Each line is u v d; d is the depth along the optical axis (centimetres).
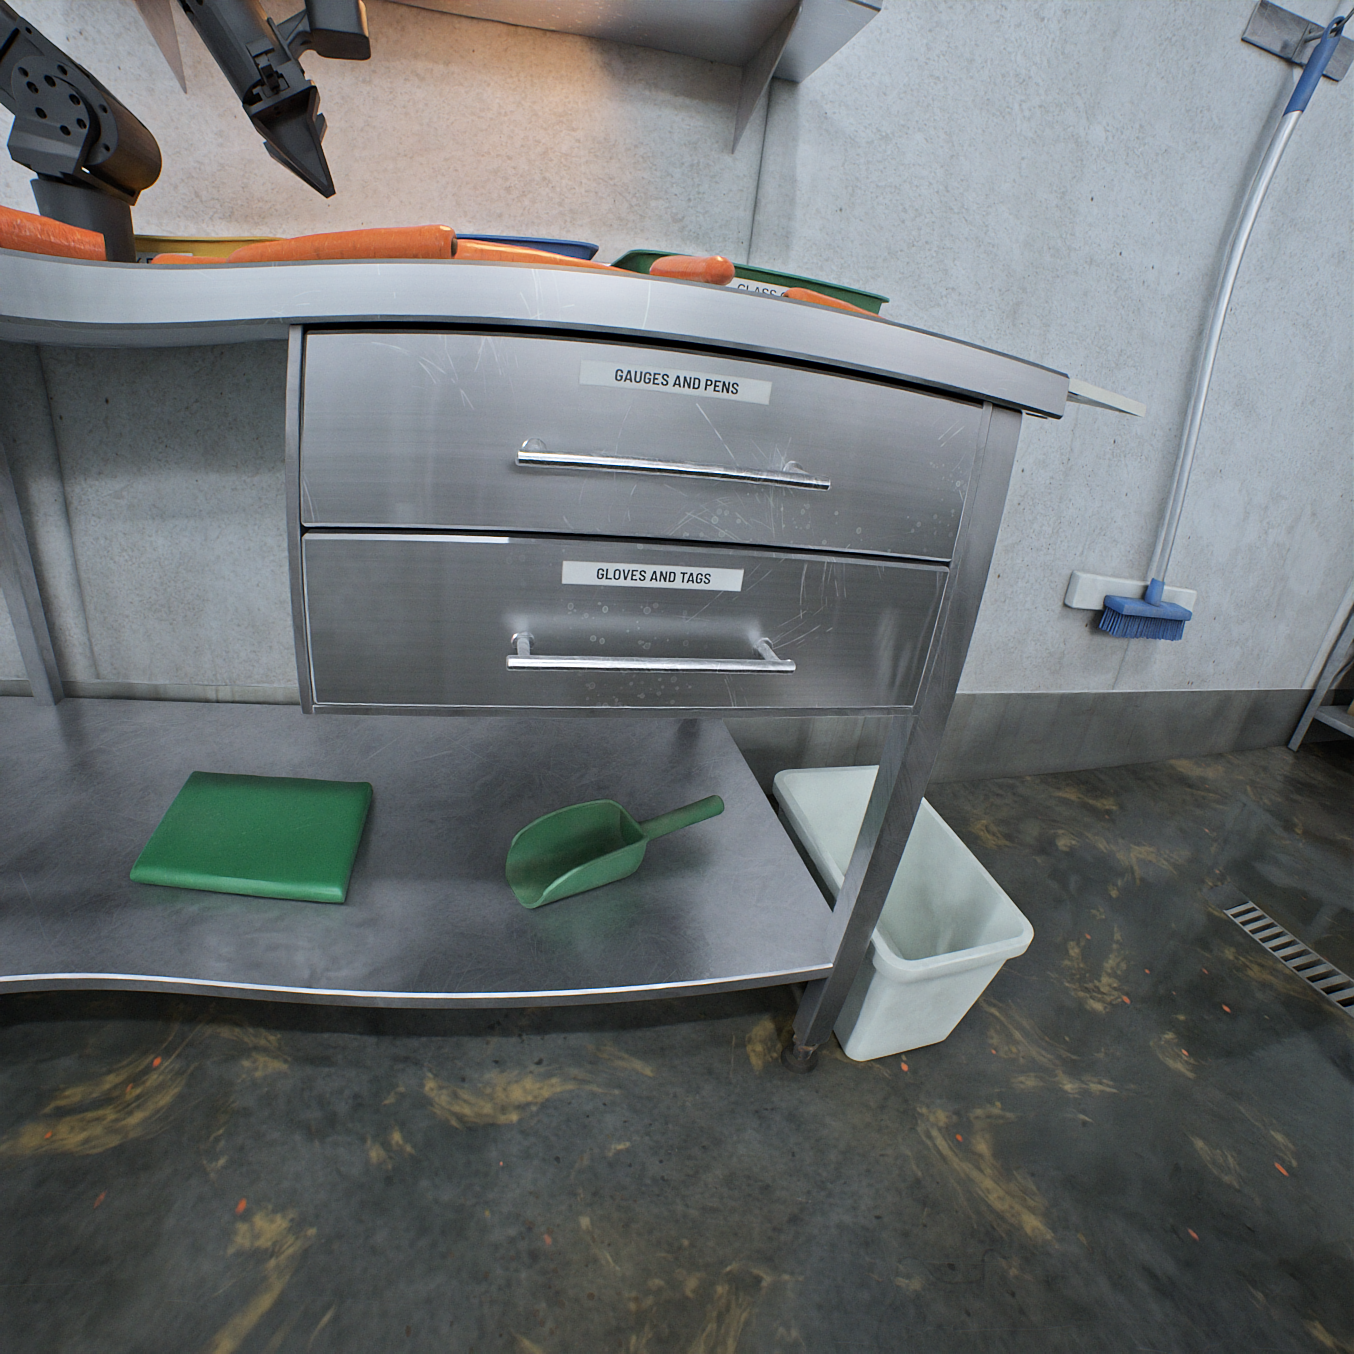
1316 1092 80.3
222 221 81.0
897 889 110.0
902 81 93.1
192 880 68.0
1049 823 147.2
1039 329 118.1
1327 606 178.4
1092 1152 71.1
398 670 47.9
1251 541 156.3
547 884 82.6
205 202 79.3
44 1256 50.5
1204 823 150.7
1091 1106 77.7
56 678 97.5
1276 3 99.8
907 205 103.3
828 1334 52.6
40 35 37.7
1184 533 148.3
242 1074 69.0
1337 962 105.2
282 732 104.2
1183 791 165.9
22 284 30.4
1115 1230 62.5
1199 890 124.7
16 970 53.5
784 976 74.6
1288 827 151.2
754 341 42.8
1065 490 134.6
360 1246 54.6
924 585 54.8
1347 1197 68.3
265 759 96.6
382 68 77.6
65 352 82.2
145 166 43.9
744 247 102.0
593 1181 66.6
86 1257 50.7
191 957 60.4
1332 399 142.9
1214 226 115.4
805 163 97.3
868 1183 68.5
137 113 73.0
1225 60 101.8
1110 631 143.3
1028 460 129.6
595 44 82.5
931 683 61.4
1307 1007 94.6
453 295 37.6
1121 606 139.3
